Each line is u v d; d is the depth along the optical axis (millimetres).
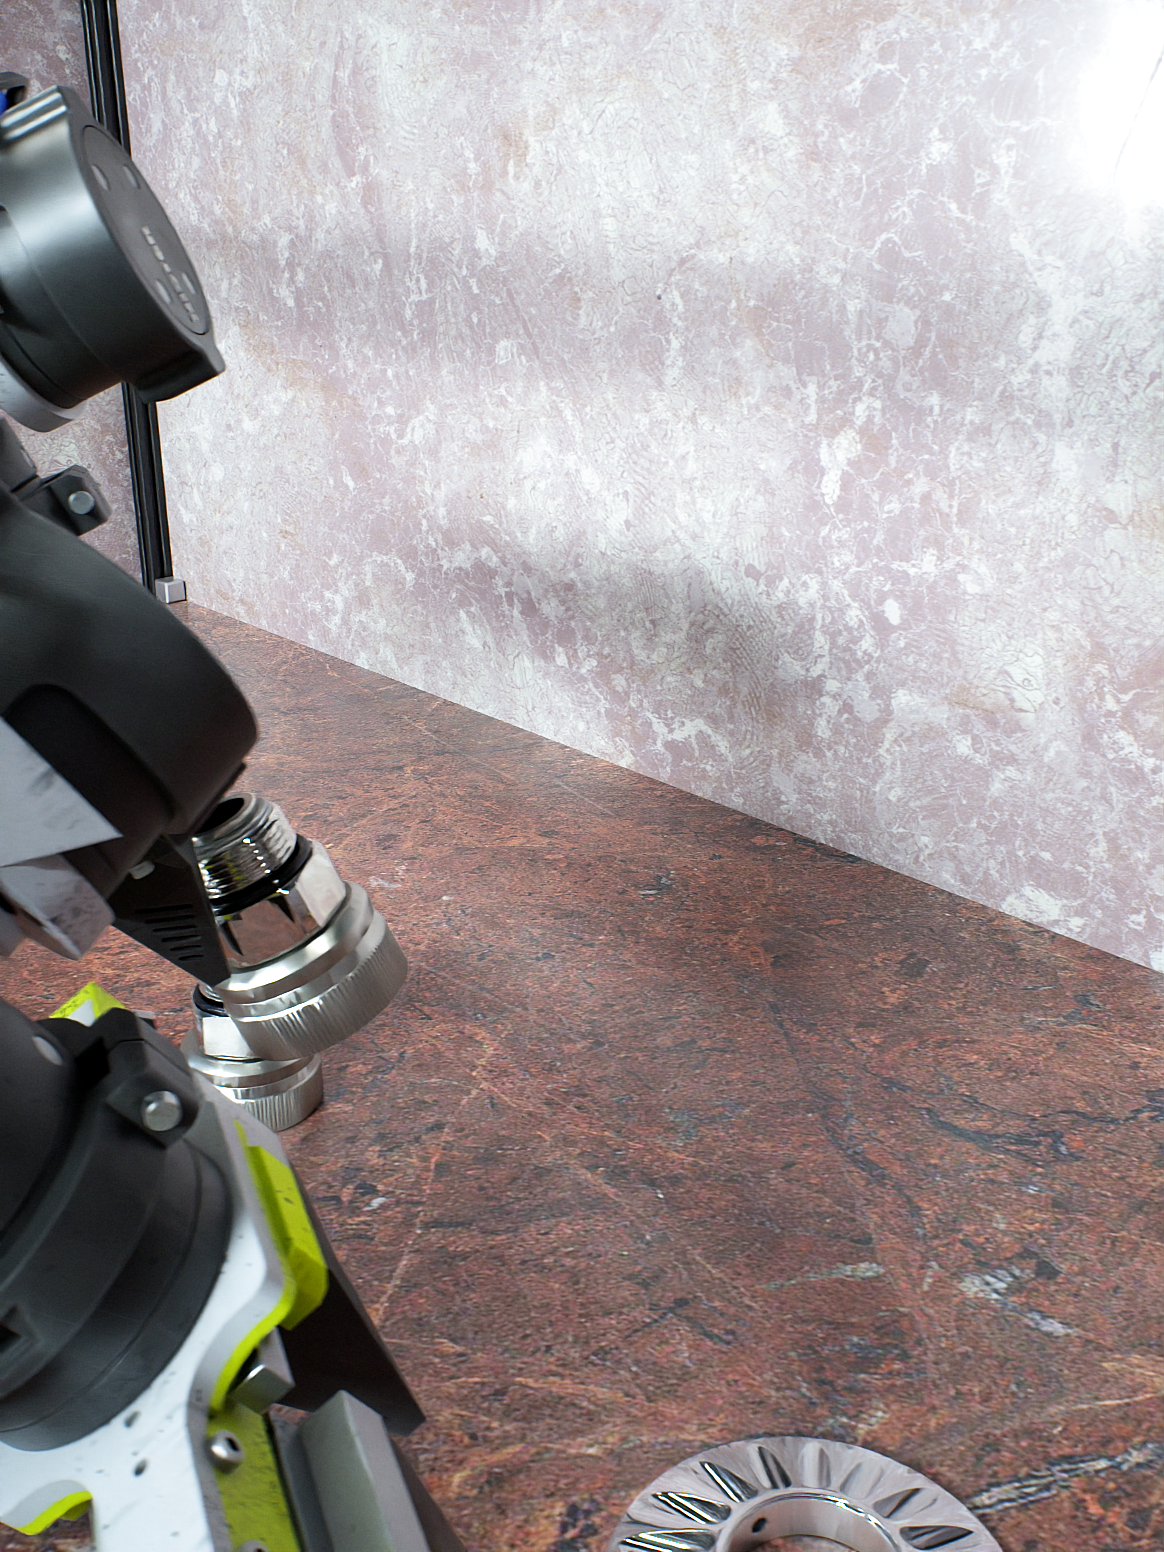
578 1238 537
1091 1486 438
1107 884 725
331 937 446
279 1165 294
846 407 766
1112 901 725
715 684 880
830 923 760
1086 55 636
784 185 761
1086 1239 538
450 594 1042
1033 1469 443
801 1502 417
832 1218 548
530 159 885
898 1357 484
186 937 429
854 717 811
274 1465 258
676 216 816
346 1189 562
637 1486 437
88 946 248
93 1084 262
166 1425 245
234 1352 255
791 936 747
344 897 462
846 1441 453
